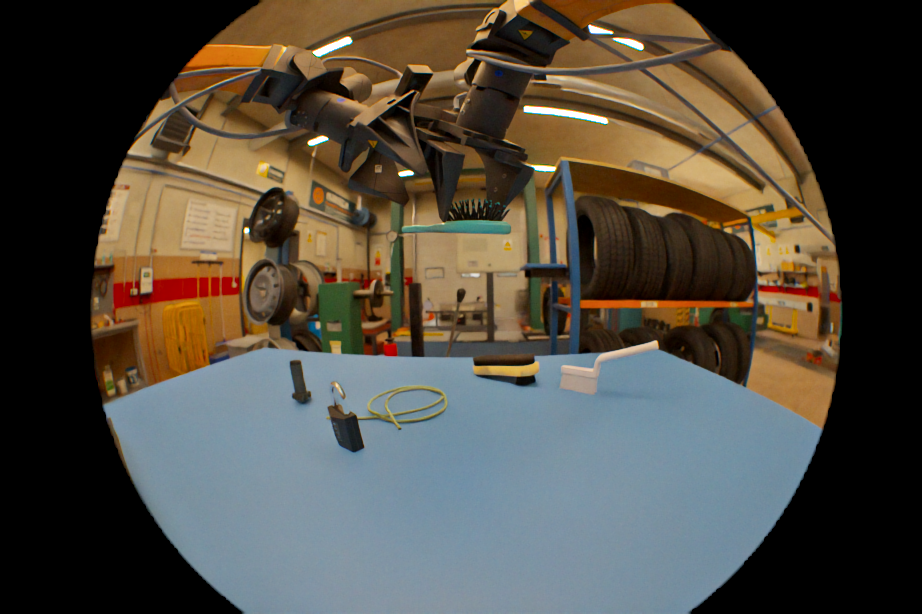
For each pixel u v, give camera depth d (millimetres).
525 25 115
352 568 100
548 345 2846
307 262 1628
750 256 931
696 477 144
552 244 1538
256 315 1257
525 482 225
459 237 2801
